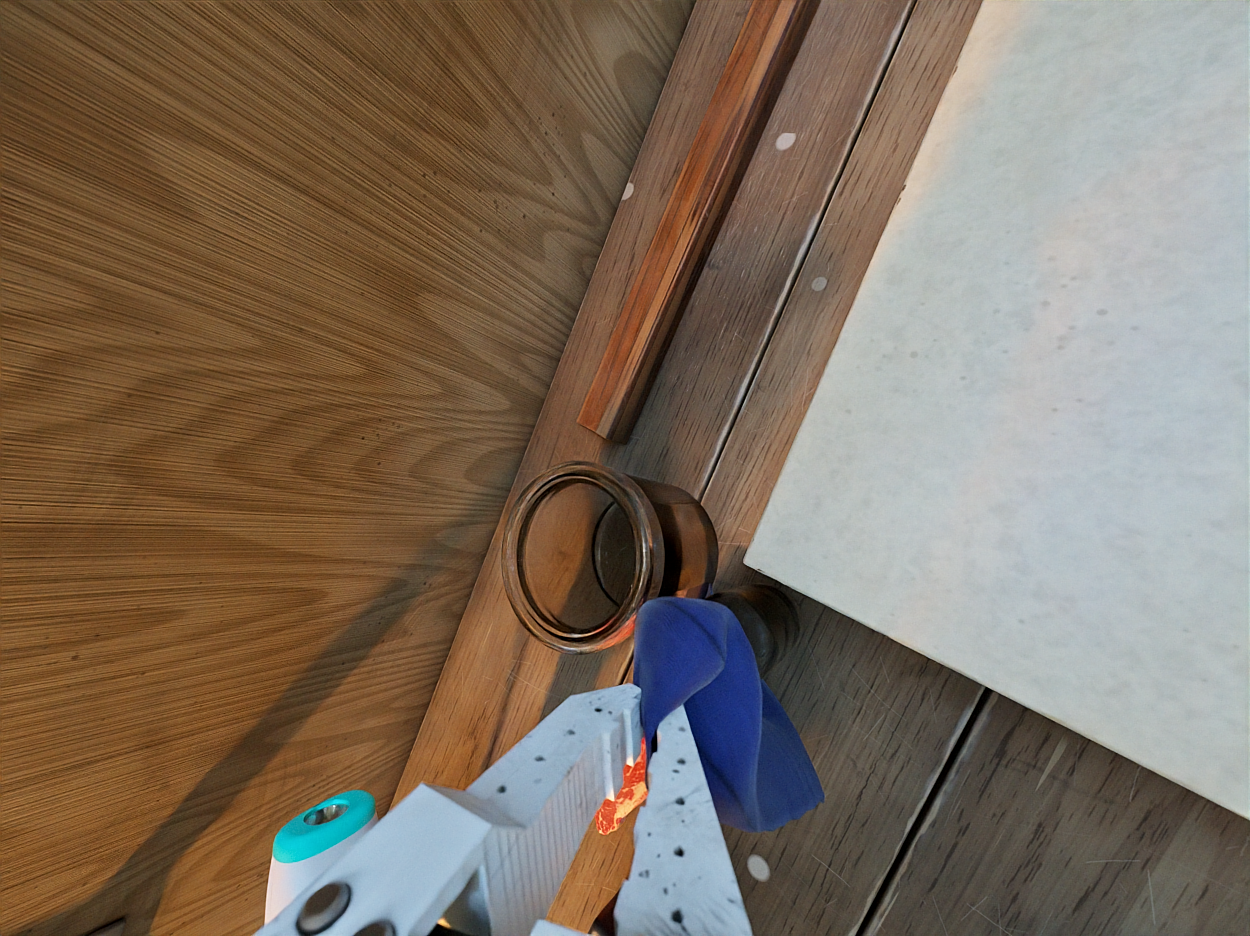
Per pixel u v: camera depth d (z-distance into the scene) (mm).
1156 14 150
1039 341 155
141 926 281
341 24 198
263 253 207
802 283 264
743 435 272
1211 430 132
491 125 261
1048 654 145
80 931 256
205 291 197
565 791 93
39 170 155
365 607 317
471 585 389
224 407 217
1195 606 130
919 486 168
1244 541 127
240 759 289
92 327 177
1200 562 130
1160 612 133
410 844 70
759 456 265
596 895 287
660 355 304
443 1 223
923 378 172
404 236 248
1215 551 129
